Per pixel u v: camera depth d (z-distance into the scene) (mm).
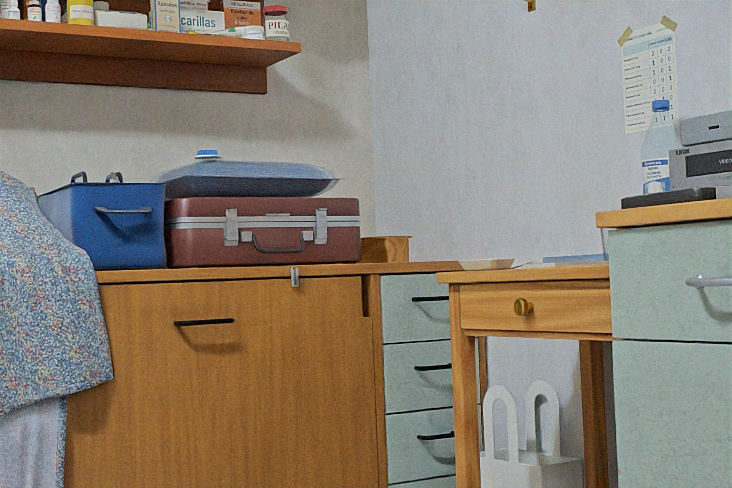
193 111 2962
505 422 2705
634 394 1640
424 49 2990
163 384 2334
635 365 1637
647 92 2277
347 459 2543
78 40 2640
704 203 1505
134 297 2312
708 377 1517
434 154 2955
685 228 1551
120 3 2856
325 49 3172
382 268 2611
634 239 1637
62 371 2189
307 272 2512
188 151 2949
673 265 1571
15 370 2165
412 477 2630
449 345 2702
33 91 2753
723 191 1511
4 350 2149
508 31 2674
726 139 1665
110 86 2852
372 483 2572
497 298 2076
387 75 3155
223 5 2956
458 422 2189
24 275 2174
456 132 2866
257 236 2488
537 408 2599
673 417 1573
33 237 2234
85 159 2809
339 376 2544
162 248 2393
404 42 3076
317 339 2521
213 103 2992
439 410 2677
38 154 2751
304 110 3128
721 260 1496
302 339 2502
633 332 1641
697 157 1689
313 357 2513
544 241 2568
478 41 2779
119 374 2288
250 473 2422
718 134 1668
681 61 2198
